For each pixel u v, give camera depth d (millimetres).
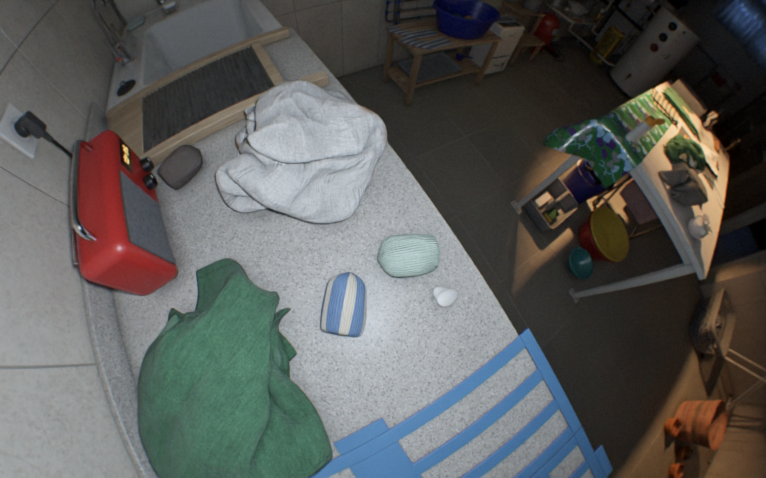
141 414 208
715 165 778
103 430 199
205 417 205
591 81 2172
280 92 343
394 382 334
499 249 1380
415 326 363
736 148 1685
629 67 1945
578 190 1400
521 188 1534
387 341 354
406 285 383
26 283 180
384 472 284
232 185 348
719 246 1575
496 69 1896
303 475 218
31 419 112
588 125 774
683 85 922
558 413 320
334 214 371
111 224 230
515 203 1486
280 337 336
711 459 785
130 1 631
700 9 1903
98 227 223
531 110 1824
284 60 550
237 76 509
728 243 1613
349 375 334
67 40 327
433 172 1523
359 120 336
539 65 2116
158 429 201
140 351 314
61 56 309
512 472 286
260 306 306
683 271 633
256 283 369
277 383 279
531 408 324
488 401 328
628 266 1399
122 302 336
